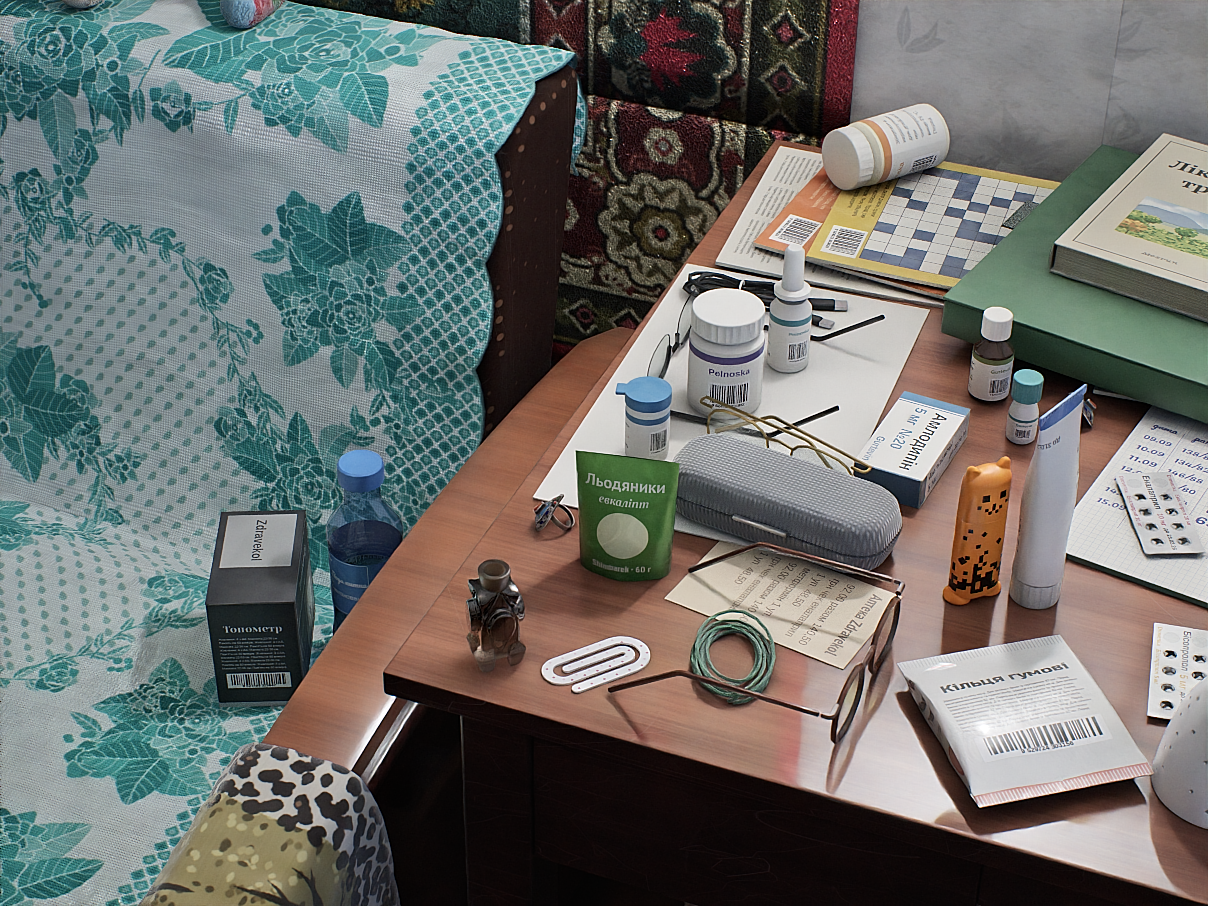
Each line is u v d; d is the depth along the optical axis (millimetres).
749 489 1474
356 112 1893
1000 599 1451
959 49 1899
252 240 1966
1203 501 1532
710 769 1325
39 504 2128
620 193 2095
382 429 1977
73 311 2058
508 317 1928
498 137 1851
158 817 1752
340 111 1898
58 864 1706
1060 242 1681
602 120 2059
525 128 1873
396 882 1664
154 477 2078
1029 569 1425
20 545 2036
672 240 2102
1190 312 1648
